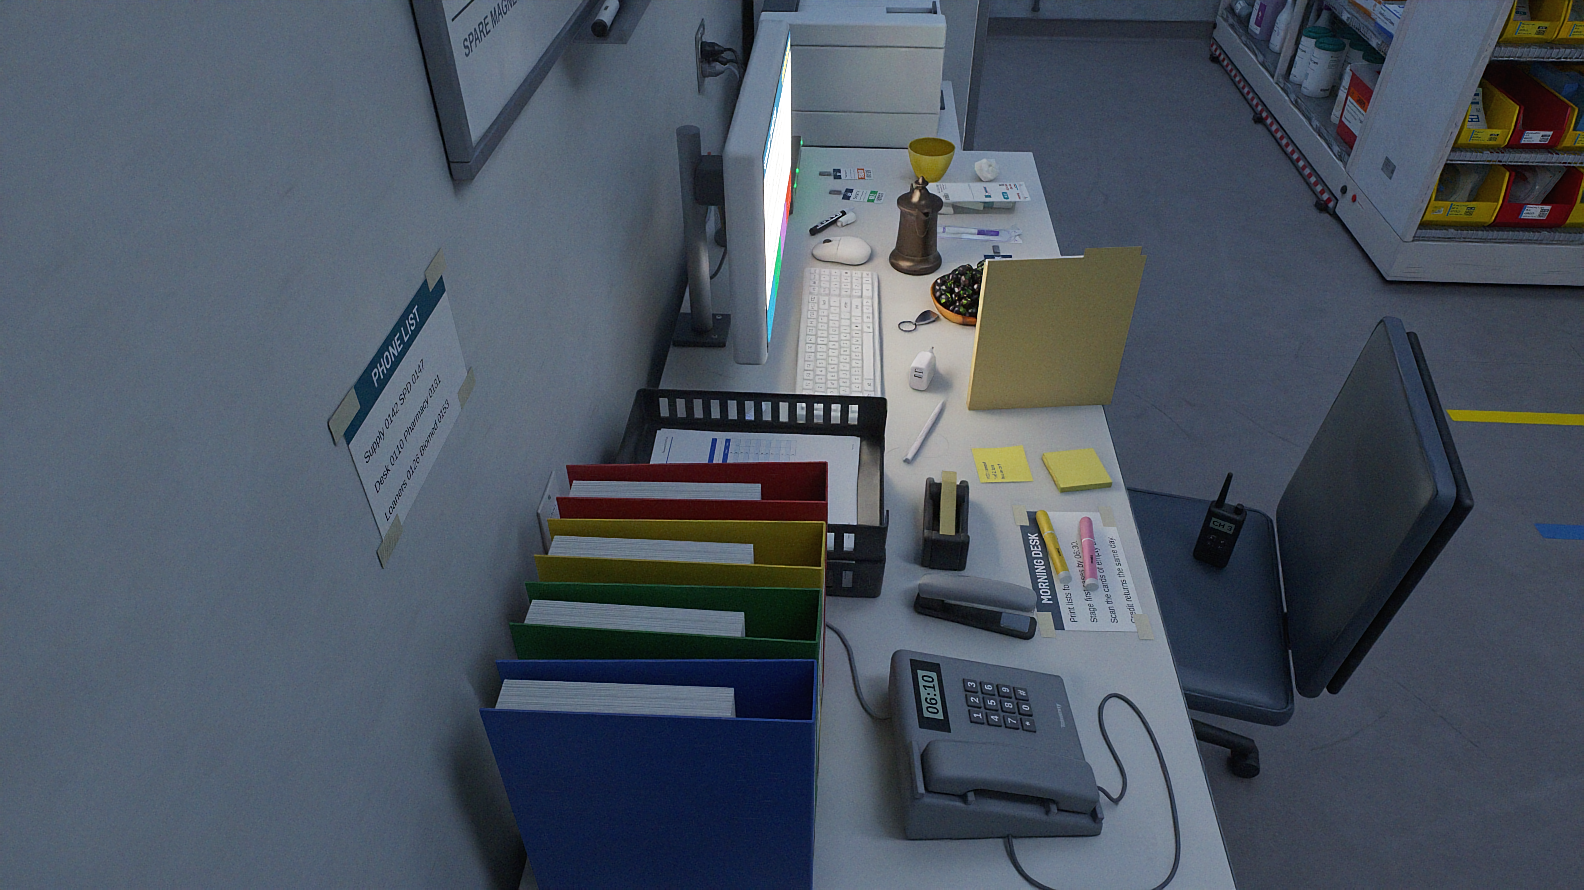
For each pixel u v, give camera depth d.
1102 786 1.077
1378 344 1.517
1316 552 1.570
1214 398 2.853
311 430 0.636
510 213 0.988
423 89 0.780
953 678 1.114
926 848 1.024
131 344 0.474
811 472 1.038
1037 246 1.974
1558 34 2.799
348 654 0.696
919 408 1.581
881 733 1.128
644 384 1.666
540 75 1.000
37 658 0.426
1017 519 1.388
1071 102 4.532
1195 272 3.386
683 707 0.817
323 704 0.664
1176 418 2.784
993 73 4.812
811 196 2.144
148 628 0.493
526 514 1.073
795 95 2.371
